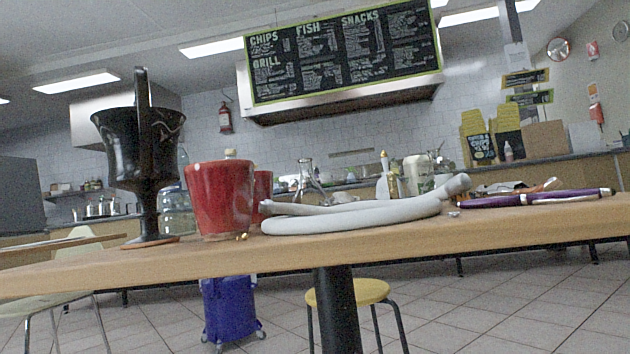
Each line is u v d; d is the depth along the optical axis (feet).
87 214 11.712
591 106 16.010
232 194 1.278
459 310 6.516
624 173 8.020
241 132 18.787
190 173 1.279
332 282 1.935
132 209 19.443
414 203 1.081
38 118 20.122
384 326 6.218
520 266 9.065
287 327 6.815
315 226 1.045
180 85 17.969
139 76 1.370
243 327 6.132
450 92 17.183
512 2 11.055
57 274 1.068
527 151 9.074
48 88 15.653
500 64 16.913
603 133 15.609
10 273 1.104
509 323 5.652
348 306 1.940
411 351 5.126
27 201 12.964
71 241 4.665
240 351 5.949
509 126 9.921
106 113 1.445
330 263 0.938
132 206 19.459
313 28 12.309
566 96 17.900
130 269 1.030
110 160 1.499
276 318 7.452
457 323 5.926
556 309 5.967
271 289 10.143
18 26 11.884
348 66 12.102
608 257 8.818
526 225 0.866
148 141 1.385
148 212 1.558
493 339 5.164
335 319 1.914
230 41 13.546
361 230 0.989
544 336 5.049
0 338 8.727
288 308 8.059
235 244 1.067
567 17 15.936
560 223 0.854
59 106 18.678
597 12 14.888
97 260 1.144
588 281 7.192
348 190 9.240
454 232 0.892
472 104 16.964
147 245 1.460
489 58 17.021
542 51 19.471
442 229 0.898
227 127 18.241
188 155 19.175
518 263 9.399
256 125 17.615
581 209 0.851
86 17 11.882
